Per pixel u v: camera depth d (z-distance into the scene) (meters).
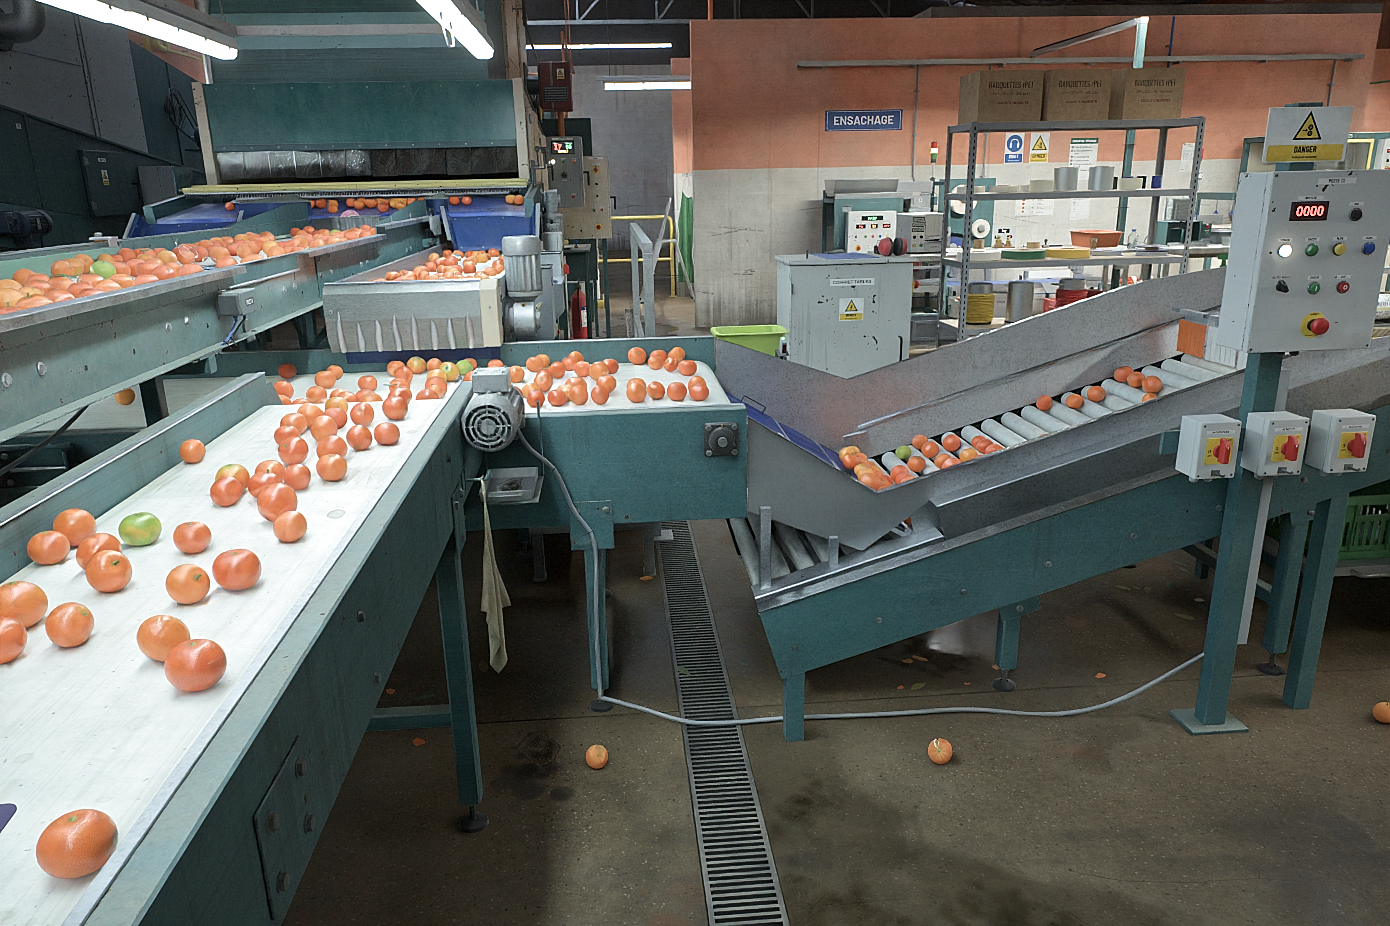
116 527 1.570
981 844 2.200
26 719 1.009
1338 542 2.579
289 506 1.562
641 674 2.997
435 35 5.769
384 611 1.418
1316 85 9.993
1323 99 10.040
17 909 0.743
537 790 2.433
